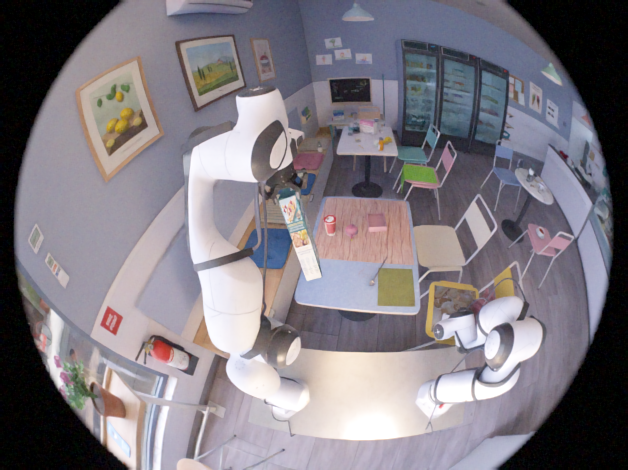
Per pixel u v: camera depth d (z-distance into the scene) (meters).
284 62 2.226
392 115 3.653
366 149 1.932
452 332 0.661
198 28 0.793
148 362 0.774
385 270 1.015
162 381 0.875
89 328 0.450
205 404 1.144
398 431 0.588
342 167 3.158
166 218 1.009
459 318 0.632
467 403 0.860
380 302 0.903
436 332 0.689
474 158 3.024
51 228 0.289
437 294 1.134
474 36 1.662
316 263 0.695
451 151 3.238
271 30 1.710
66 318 0.327
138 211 0.818
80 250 0.473
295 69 2.622
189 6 0.492
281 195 0.656
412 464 0.611
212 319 0.309
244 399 1.198
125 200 0.730
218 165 0.303
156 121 0.803
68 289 0.371
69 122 0.269
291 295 1.694
